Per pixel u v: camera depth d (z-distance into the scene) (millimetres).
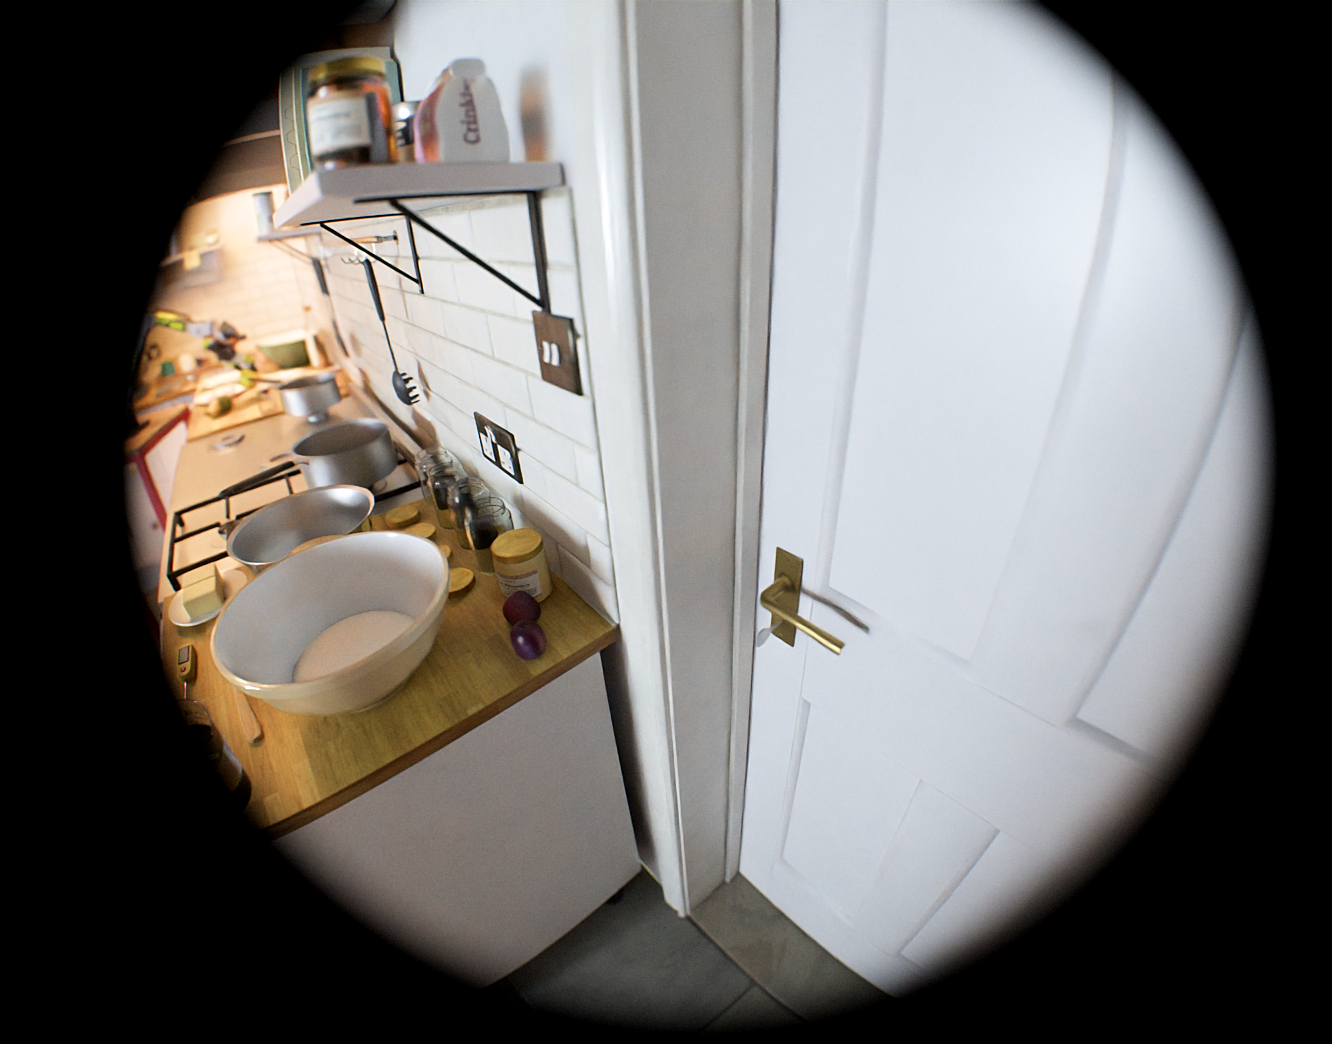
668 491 531
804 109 427
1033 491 404
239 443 1345
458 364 834
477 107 404
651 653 630
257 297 2429
